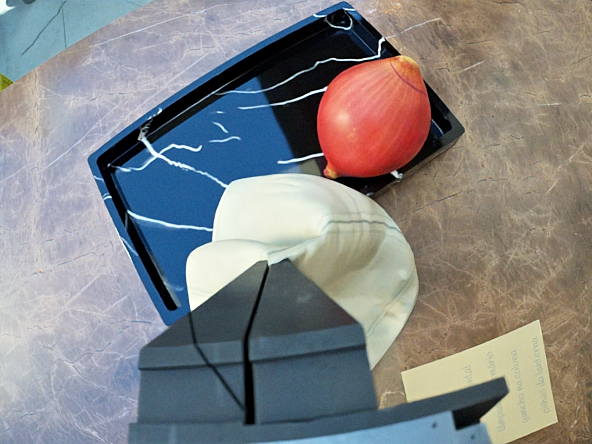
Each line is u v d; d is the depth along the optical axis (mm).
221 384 76
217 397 74
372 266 243
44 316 282
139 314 276
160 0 338
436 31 302
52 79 333
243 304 107
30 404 268
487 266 260
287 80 285
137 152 284
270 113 280
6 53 1435
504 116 281
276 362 78
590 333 239
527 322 248
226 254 197
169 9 334
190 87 274
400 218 273
